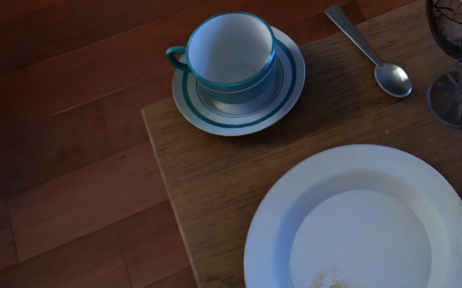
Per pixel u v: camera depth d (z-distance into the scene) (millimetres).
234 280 620
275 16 1714
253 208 655
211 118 687
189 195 662
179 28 1693
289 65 720
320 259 625
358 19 1711
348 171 658
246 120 686
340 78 731
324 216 646
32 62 1639
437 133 698
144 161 1507
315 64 740
